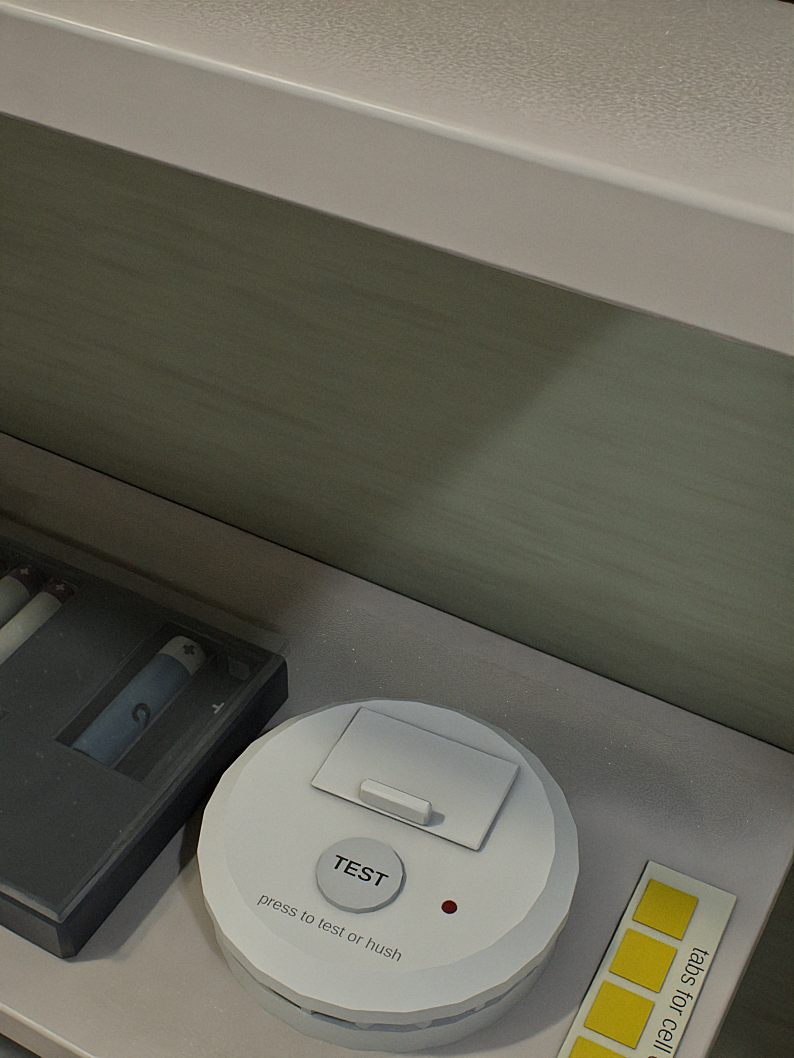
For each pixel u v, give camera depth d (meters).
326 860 0.471
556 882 0.472
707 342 0.472
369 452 0.578
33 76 0.227
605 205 0.190
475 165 0.197
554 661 0.589
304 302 0.548
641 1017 0.472
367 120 0.201
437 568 0.598
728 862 0.519
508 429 0.535
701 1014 0.476
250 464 0.618
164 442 0.637
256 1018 0.471
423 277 0.513
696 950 0.491
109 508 0.651
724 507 0.507
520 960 0.456
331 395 0.570
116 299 0.599
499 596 0.589
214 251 0.556
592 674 0.584
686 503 0.514
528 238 0.199
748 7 0.226
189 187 0.543
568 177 0.191
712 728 0.565
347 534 0.613
